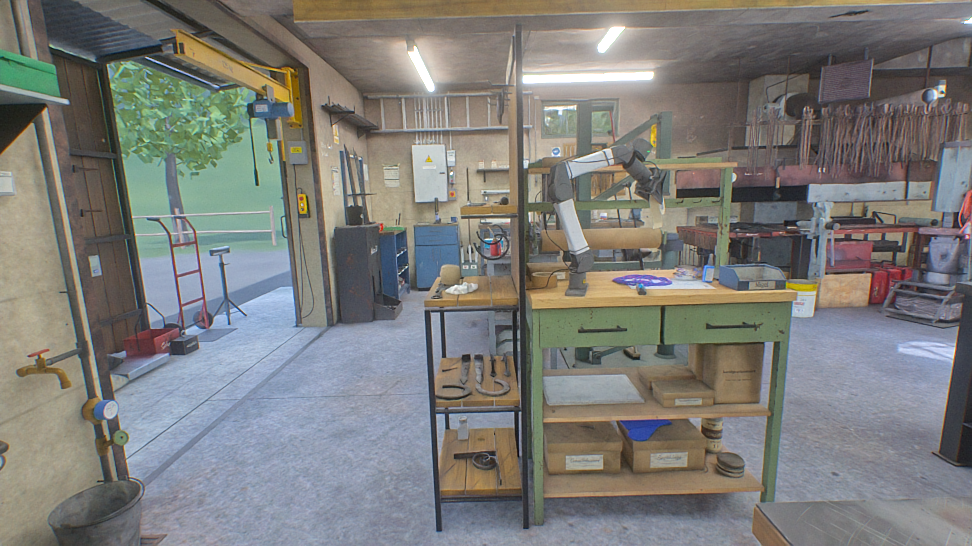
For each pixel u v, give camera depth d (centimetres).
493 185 614.2
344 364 347.2
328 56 436.7
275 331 440.6
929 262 413.6
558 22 284.0
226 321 483.0
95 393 172.4
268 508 186.8
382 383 309.5
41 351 147.3
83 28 309.7
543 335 158.5
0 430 144.1
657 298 155.1
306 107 415.0
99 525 148.2
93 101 352.9
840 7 273.2
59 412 163.9
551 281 170.8
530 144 604.9
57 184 165.7
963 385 197.8
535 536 167.3
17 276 150.7
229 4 277.1
